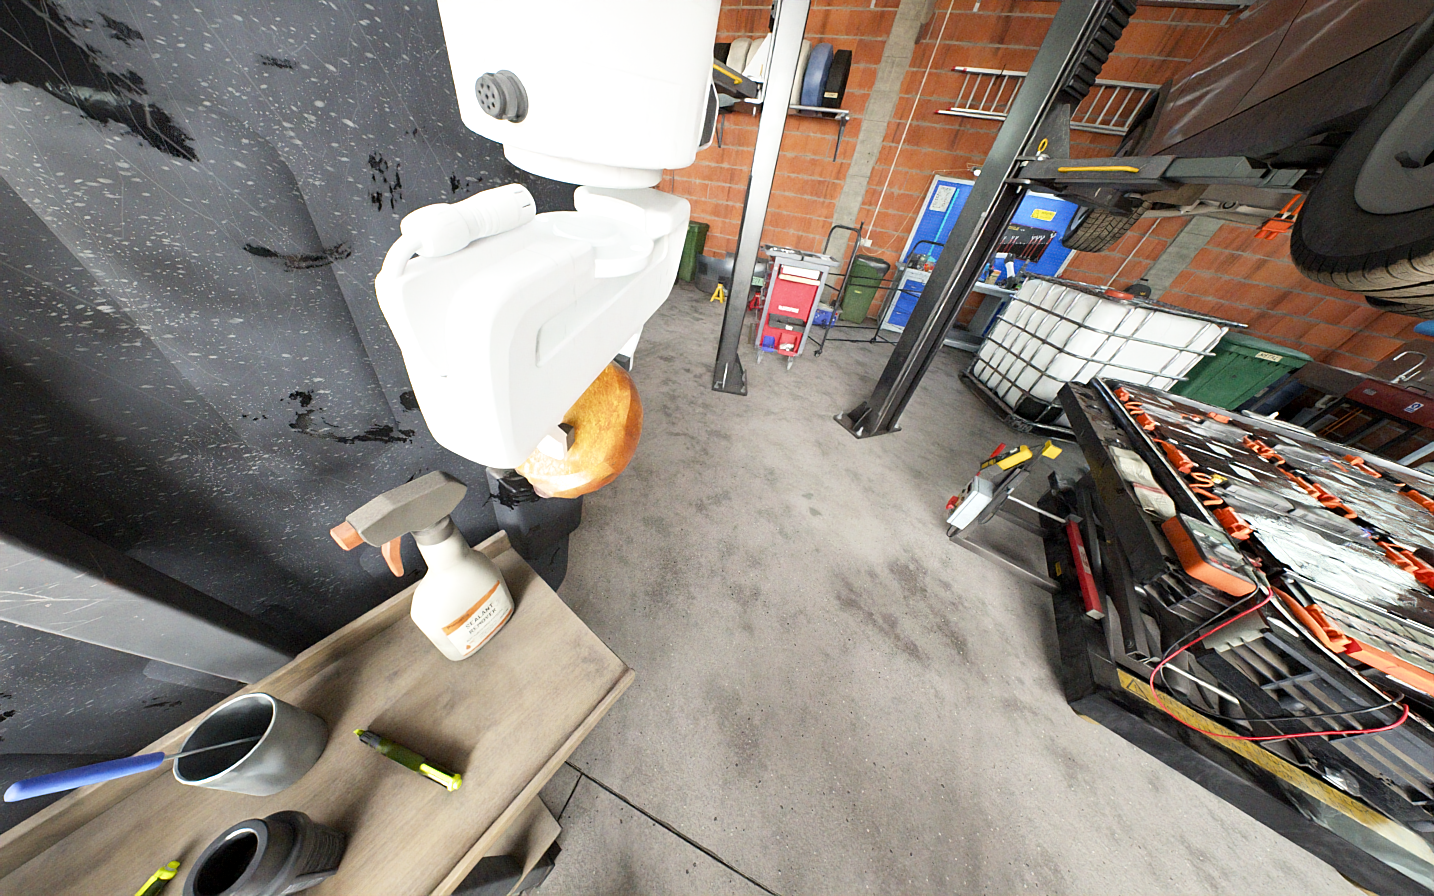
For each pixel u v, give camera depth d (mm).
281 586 352
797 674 1222
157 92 146
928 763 1041
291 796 300
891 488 2132
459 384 106
